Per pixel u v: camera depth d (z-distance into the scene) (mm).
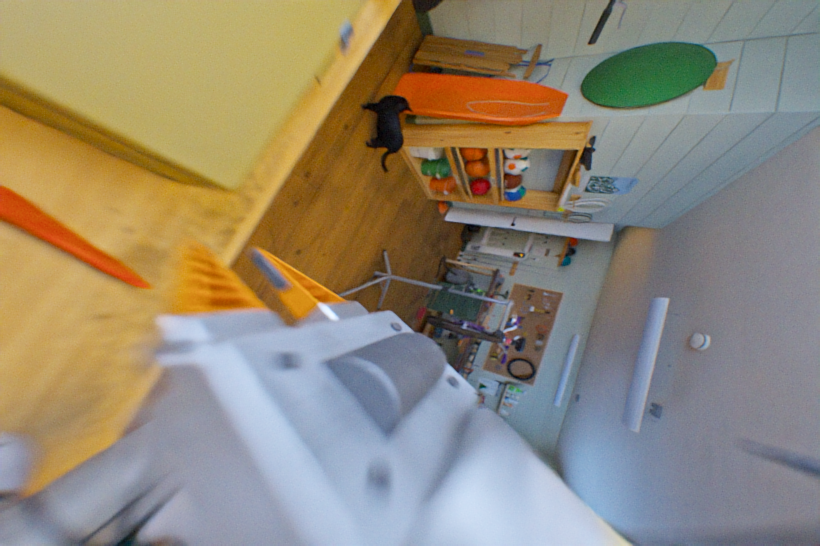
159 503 223
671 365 1884
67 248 260
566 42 1852
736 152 1692
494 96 1954
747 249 1581
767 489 1046
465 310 4092
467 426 85
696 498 1330
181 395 58
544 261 4625
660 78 1536
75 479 223
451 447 77
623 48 1797
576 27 1749
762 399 1187
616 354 2833
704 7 1495
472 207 3592
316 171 1594
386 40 1751
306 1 303
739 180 1877
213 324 71
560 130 1773
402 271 3130
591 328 4014
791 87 1413
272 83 299
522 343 1845
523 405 3964
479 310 4049
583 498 2431
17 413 279
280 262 136
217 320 73
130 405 367
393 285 3037
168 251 349
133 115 215
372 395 65
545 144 1769
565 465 3115
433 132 2114
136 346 351
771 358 1213
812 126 1416
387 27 1723
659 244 2763
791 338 1159
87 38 185
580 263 4439
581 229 3189
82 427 329
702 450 1394
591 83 1733
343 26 351
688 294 1984
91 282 296
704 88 1536
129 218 306
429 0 1135
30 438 293
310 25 316
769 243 1445
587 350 3828
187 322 67
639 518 1661
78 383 313
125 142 224
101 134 220
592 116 1712
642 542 82
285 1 284
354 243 2146
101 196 282
